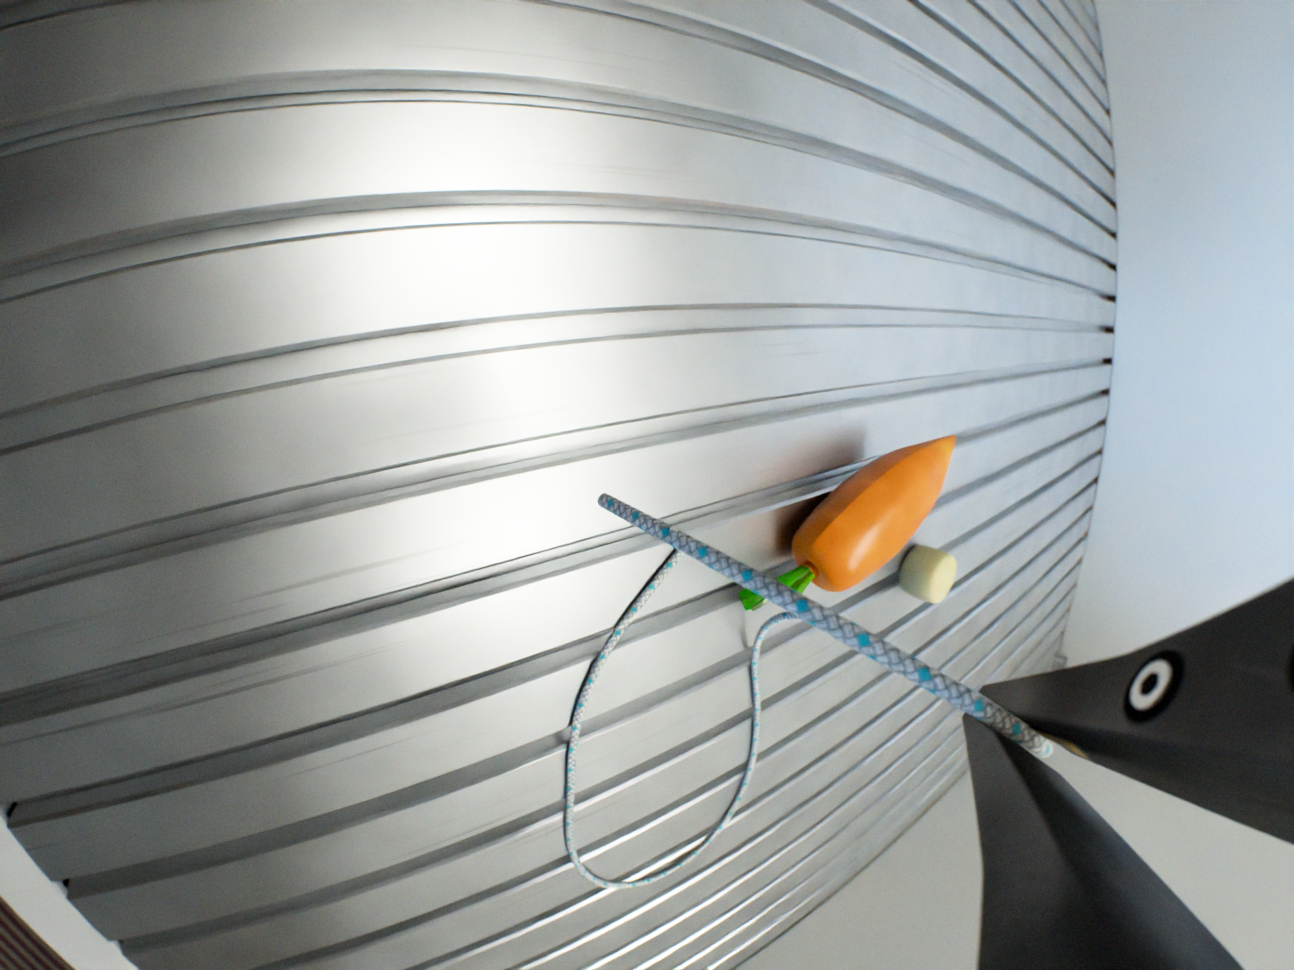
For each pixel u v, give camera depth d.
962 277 0.275
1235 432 0.396
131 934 0.114
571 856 0.214
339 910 0.161
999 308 0.308
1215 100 0.305
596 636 0.210
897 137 0.221
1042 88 0.303
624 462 0.184
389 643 0.154
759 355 0.205
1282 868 0.263
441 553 0.157
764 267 0.196
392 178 0.123
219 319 0.109
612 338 0.171
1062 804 0.051
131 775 0.121
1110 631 0.568
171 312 0.101
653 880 0.250
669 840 0.253
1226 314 0.377
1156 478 0.490
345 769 0.153
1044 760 0.510
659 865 0.255
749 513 0.223
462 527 0.159
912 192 0.235
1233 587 0.418
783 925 0.374
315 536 0.136
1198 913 0.272
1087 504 0.547
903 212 0.234
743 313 0.211
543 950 0.227
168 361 0.104
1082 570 0.596
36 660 0.093
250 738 0.134
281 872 0.146
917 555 0.295
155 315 0.099
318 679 0.144
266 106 0.100
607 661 0.201
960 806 0.480
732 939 0.332
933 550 0.293
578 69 0.139
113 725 0.109
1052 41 0.308
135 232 0.091
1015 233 0.306
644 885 0.253
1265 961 0.198
